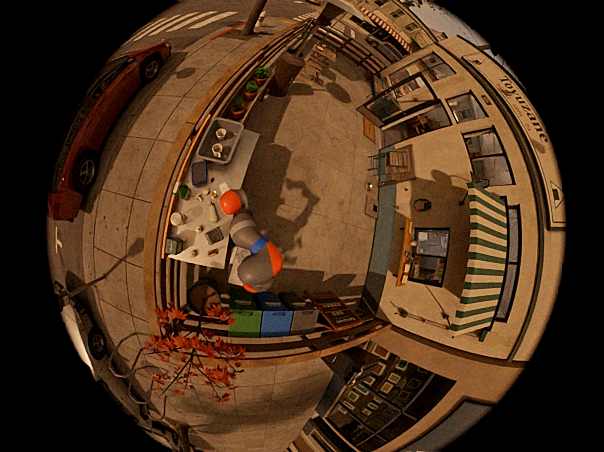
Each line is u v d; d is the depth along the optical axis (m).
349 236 2.837
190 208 0.948
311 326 1.690
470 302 0.805
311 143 2.437
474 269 0.847
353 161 2.918
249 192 1.978
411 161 2.490
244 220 0.674
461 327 0.778
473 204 0.949
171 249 0.764
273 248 0.670
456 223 1.621
